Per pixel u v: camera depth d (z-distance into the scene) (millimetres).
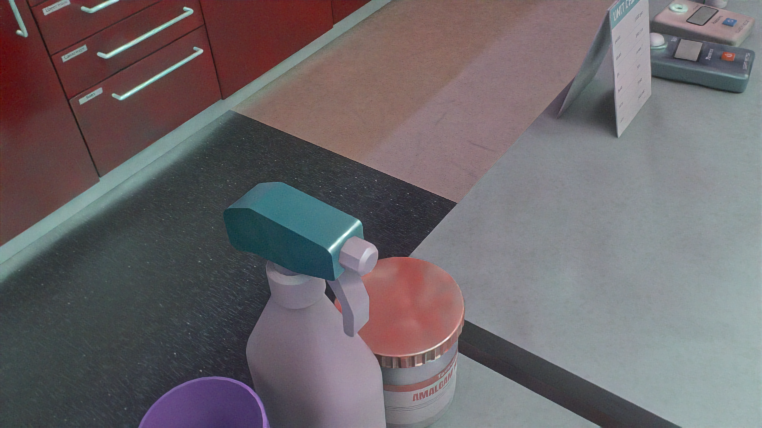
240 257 1905
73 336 1726
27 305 1810
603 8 2899
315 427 436
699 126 783
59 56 1769
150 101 2063
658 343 565
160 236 1983
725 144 756
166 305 1788
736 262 627
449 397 538
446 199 2044
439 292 504
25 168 1806
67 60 1791
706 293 602
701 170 725
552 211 689
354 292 365
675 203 689
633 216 678
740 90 820
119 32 1888
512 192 713
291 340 408
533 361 570
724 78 820
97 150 1971
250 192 376
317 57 2706
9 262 1933
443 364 496
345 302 364
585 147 764
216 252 1924
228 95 2325
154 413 377
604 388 536
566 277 623
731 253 635
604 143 767
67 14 1745
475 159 2180
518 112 2361
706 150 750
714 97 824
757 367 544
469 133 2284
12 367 1664
